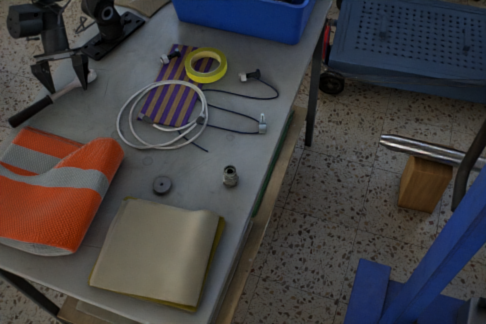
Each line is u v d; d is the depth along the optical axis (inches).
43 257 39.82
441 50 86.46
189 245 38.48
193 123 46.90
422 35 88.66
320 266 72.40
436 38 88.17
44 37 45.65
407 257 72.68
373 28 89.94
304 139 85.14
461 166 36.19
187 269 37.36
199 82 49.63
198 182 43.42
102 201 42.62
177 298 36.46
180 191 42.97
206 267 38.30
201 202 42.31
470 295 69.05
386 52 86.45
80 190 40.88
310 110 76.34
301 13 48.30
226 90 49.22
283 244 74.52
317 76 69.74
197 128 46.70
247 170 43.96
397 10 92.59
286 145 74.03
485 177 29.40
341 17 91.49
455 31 89.11
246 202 42.19
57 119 47.86
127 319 60.06
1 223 39.55
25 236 38.20
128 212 40.94
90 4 48.86
